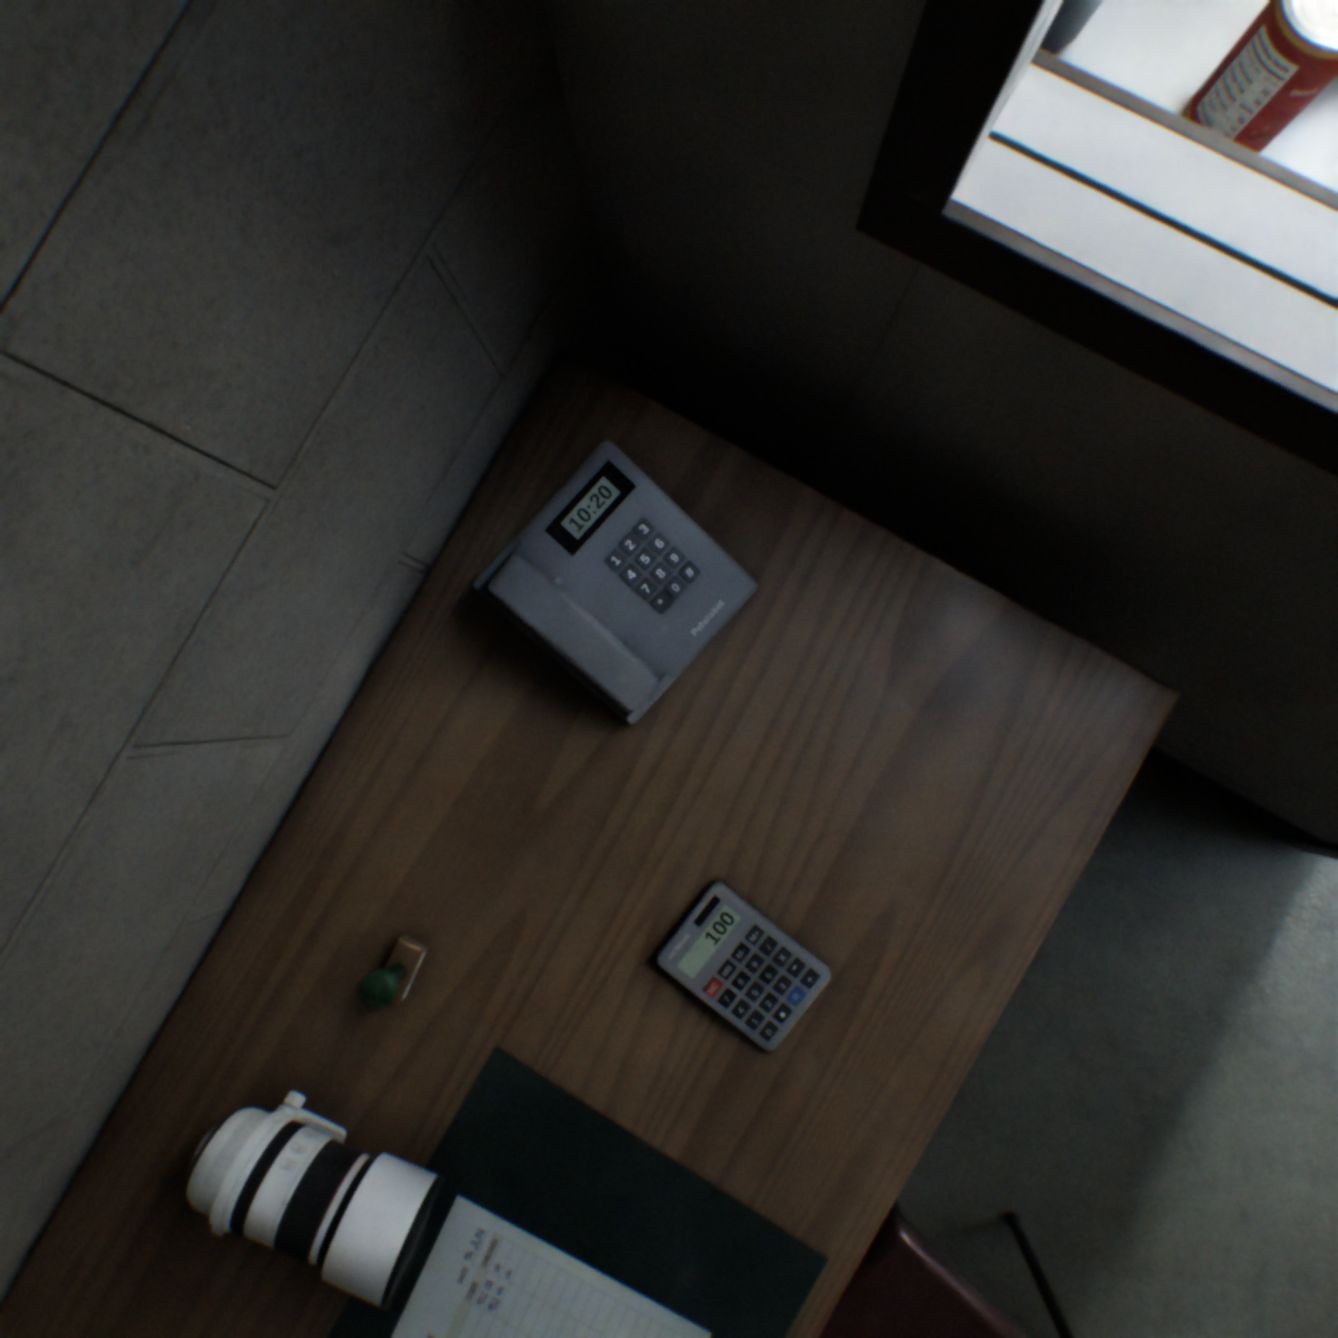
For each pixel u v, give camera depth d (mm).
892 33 374
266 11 325
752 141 494
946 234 462
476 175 510
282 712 656
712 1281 706
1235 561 647
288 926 751
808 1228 706
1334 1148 1375
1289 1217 1372
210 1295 735
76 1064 650
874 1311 953
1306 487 515
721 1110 717
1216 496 578
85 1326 740
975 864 716
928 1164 1414
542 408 767
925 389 662
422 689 757
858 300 594
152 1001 717
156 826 572
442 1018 737
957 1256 1401
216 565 481
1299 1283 1365
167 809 574
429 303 539
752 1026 704
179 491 421
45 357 317
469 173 503
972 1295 955
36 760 429
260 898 754
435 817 749
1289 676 794
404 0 385
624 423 761
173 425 394
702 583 716
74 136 284
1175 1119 1393
